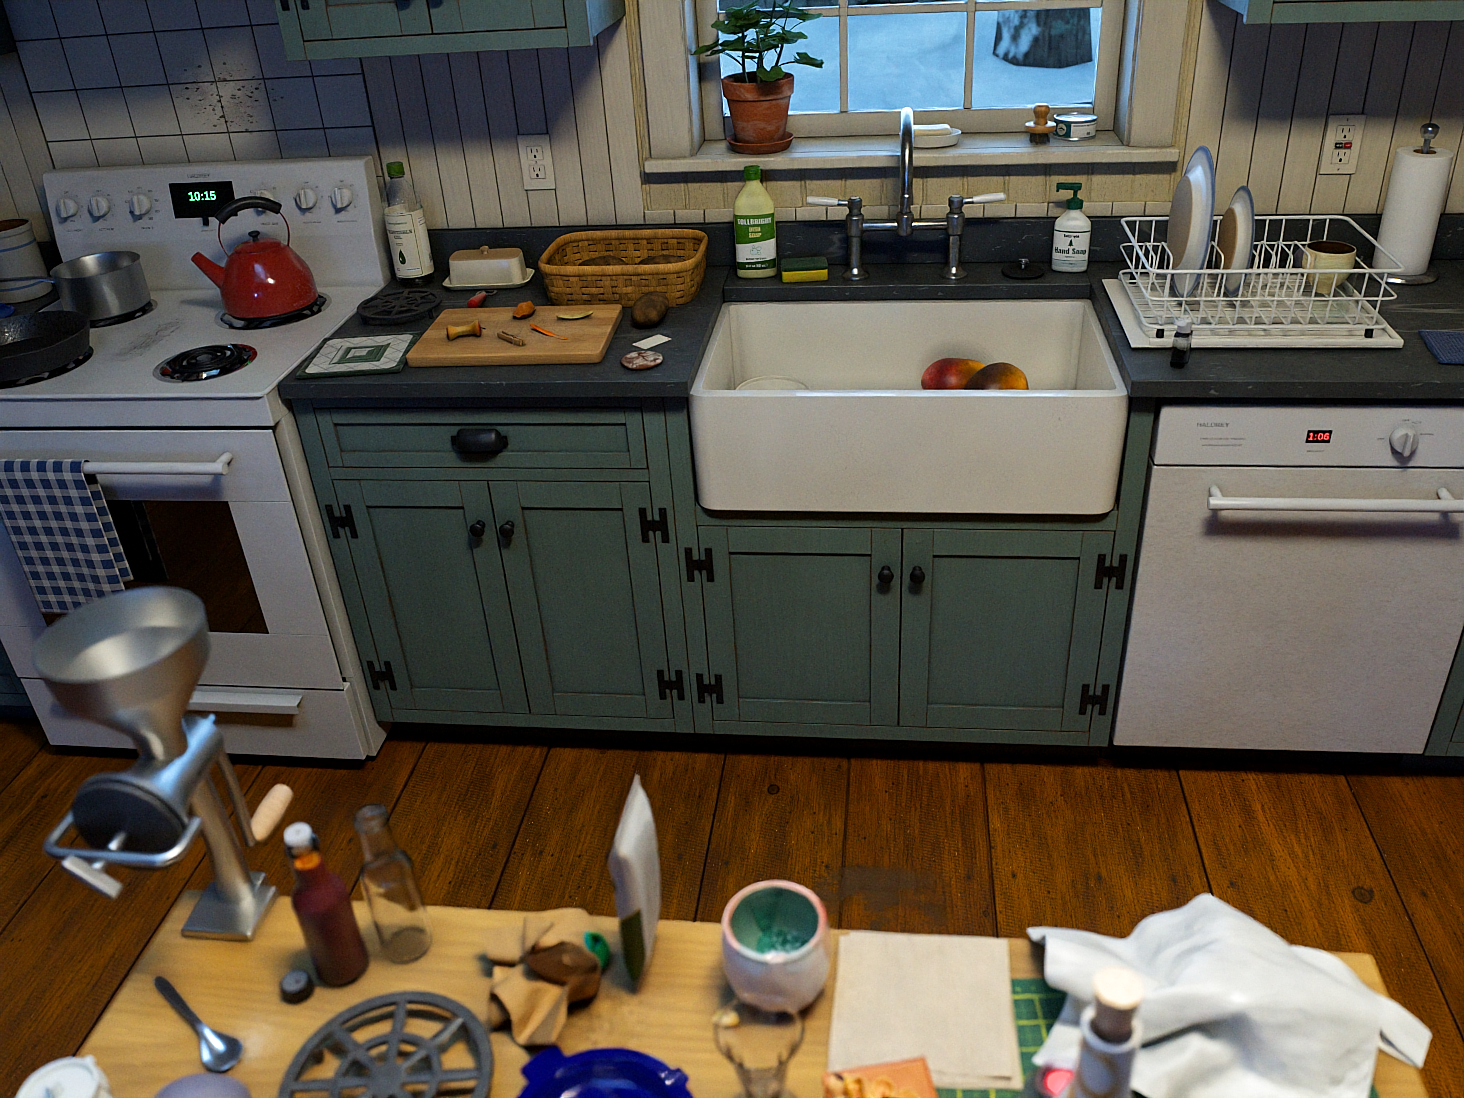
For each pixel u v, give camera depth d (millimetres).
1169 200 2386
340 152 2525
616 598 2327
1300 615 2147
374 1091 916
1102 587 2177
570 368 2098
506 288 2493
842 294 2405
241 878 1102
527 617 2368
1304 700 2242
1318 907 2113
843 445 2064
